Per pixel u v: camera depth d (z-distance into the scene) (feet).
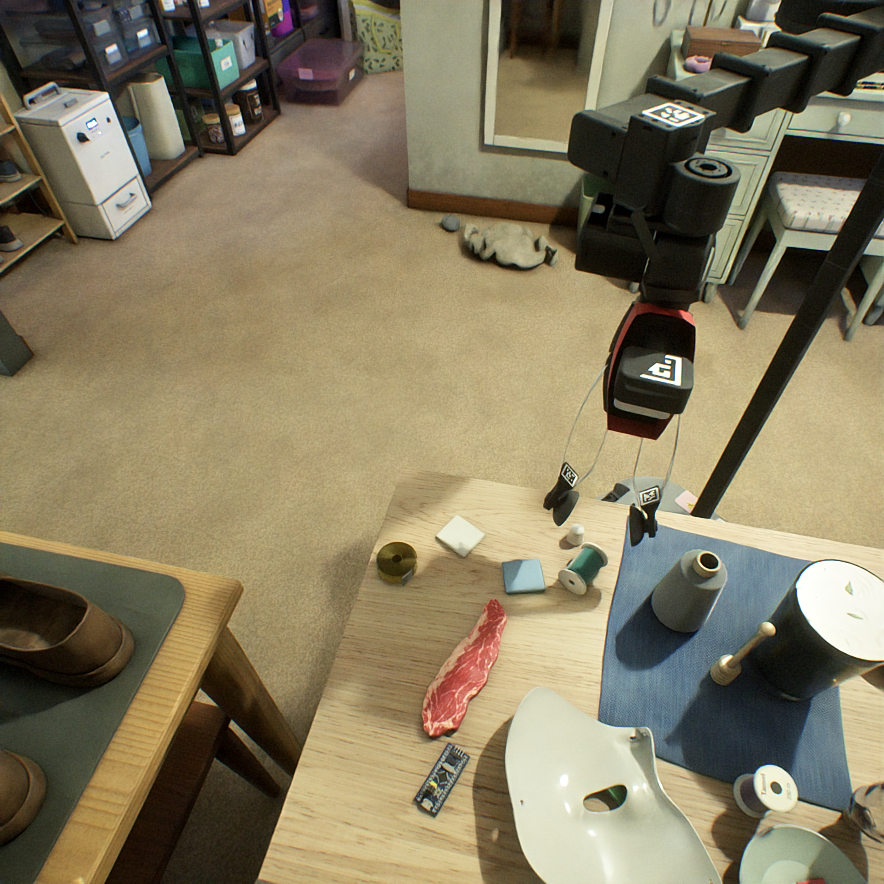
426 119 7.822
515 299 7.307
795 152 7.120
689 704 1.780
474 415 5.993
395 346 6.680
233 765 3.045
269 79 10.635
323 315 7.036
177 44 9.607
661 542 2.157
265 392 6.164
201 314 7.021
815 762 1.679
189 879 3.463
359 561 4.881
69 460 5.529
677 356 1.471
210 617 1.909
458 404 6.091
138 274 7.558
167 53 8.623
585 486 5.426
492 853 1.530
